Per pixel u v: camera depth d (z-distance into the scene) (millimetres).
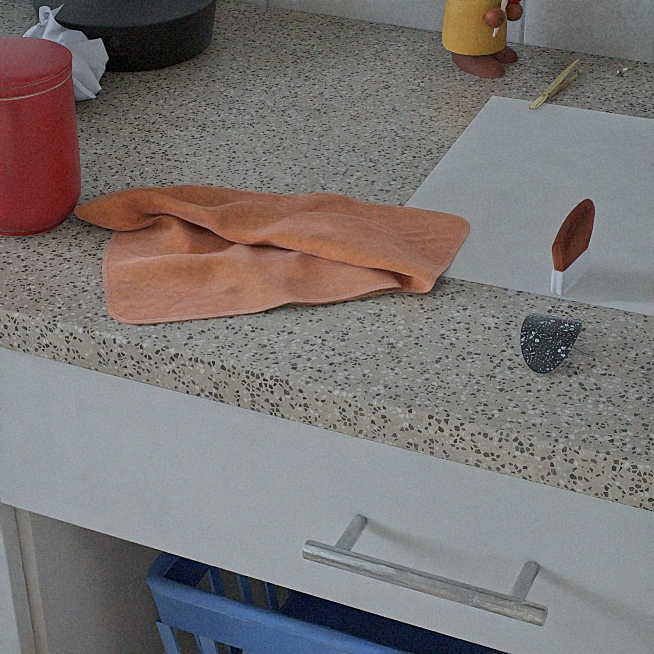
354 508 936
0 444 1044
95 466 1015
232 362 900
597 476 825
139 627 1311
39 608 1149
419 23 1372
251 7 1422
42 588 1141
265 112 1213
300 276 976
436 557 928
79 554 1183
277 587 1435
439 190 1091
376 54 1317
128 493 1015
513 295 964
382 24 1380
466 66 1278
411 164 1129
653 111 1208
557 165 1124
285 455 938
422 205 1071
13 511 1099
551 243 1021
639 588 874
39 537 1121
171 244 1016
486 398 865
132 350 924
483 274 986
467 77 1271
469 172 1115
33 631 1166
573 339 890
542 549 890
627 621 890
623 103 1222
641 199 1076
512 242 1023
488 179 1105
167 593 1131
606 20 1297
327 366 895
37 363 990
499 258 1004
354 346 914
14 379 1007
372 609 972
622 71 1268
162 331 930
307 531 962
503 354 905
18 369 1000
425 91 1247
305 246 990
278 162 1134
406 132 1178
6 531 1096
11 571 1114
